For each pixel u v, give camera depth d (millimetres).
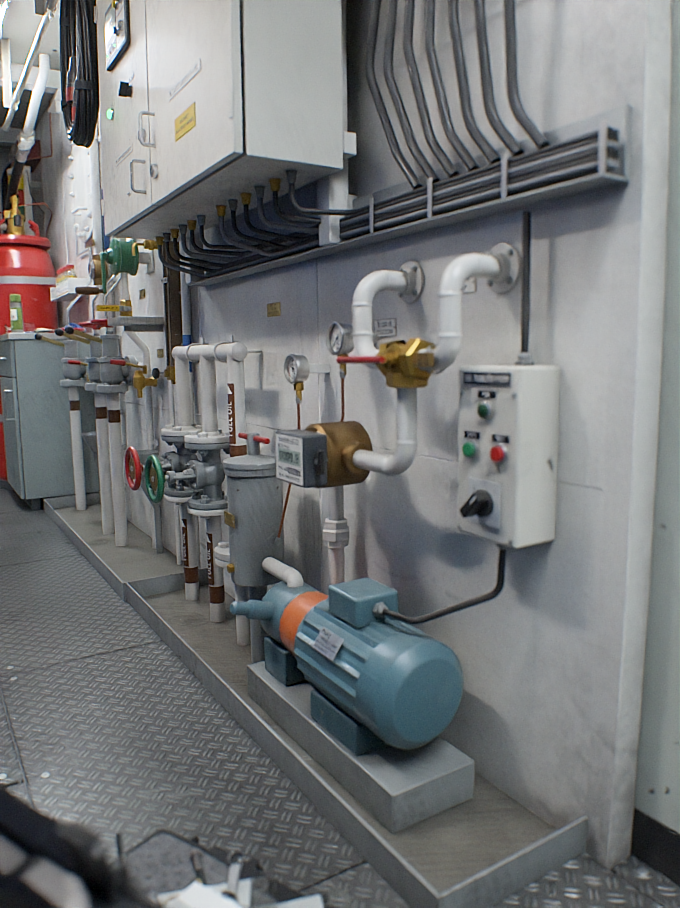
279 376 1762
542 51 971
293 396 1707
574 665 1021
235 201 1549
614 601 952
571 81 934
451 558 1245
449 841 1054
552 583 1046
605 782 987
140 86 1607
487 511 1015
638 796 999
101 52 1882
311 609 1322
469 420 1049
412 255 1265
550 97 967
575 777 1036
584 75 915
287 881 981
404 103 1245
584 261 946
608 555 954
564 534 1018
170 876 910
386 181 1312
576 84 928
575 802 1039
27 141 3620
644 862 997
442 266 1198
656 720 964
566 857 1003
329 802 1103
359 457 1244
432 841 1055
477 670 1209
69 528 2860
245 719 1383
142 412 2850
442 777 1113
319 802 1134
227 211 1679
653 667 963
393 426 1362
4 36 3161
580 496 987
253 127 1204
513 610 1122
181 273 2194
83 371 3357
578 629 1010
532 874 965
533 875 967
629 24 850
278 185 1372
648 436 918
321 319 1561
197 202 1573
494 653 1168
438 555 1276
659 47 846
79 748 1328
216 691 1515
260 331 1834
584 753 1017
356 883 976
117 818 1121
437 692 1107
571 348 979
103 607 2096
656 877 969
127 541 2786
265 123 1215
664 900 926
